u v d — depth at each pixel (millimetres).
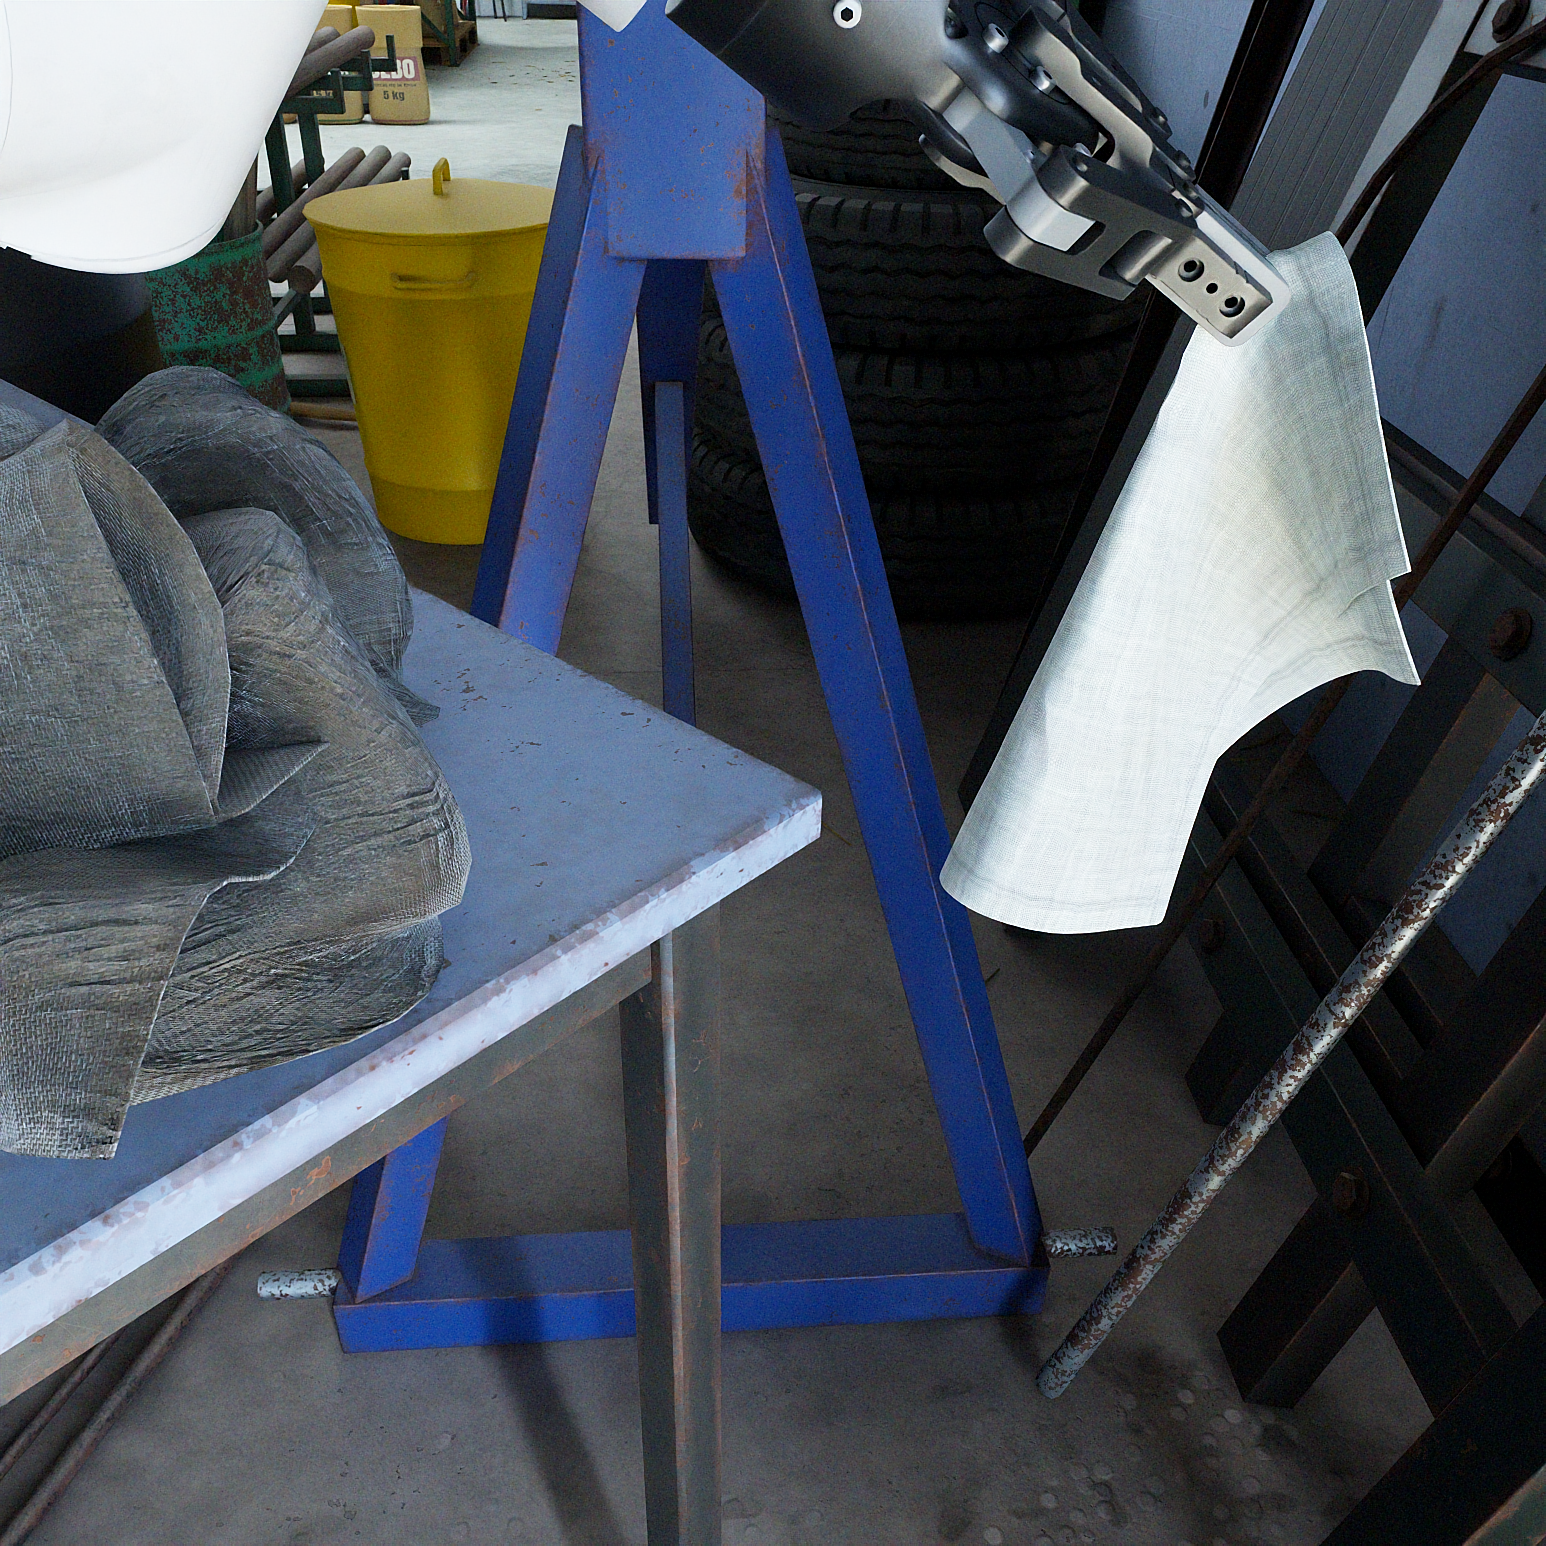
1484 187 1466
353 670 403
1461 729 1094
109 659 352
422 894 378
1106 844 457
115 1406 1050
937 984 1010
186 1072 339
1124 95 355
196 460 464
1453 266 1526
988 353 2043
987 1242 1122
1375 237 1173
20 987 305
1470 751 1106
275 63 350
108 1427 1042
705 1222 590
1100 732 435
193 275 2315
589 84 746
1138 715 443
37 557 358
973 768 1752
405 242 2131
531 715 524
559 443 831
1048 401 2039
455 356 2246
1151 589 423
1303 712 1911
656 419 1465
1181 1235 984
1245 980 1097
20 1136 315
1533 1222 924
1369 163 1186
